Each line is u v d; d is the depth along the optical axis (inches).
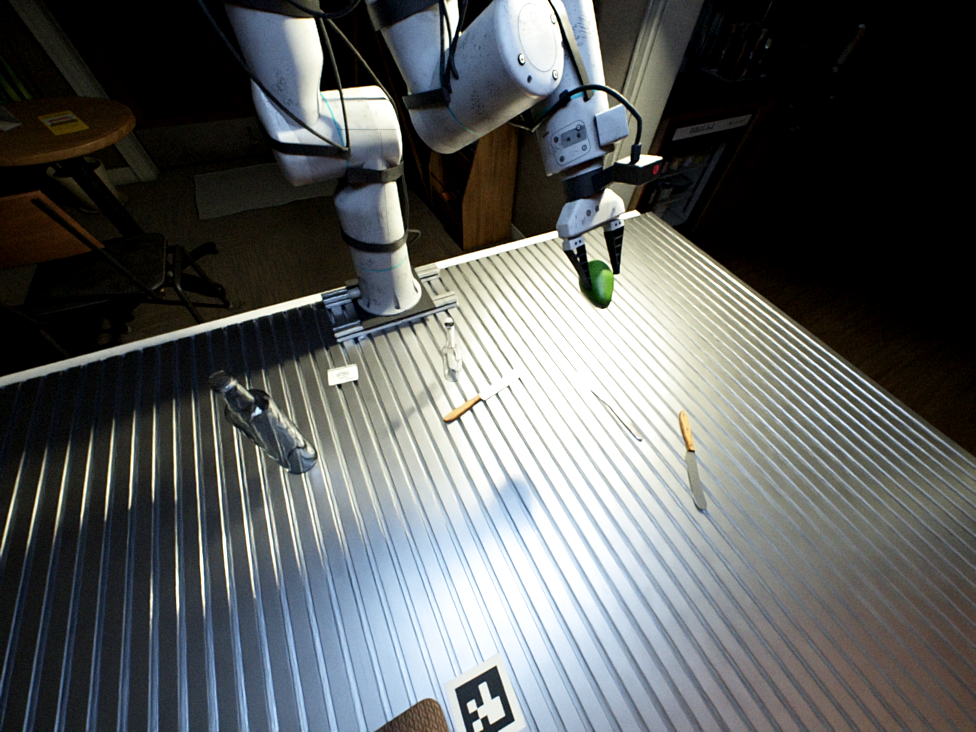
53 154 47.65
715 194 84.40
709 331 38.00
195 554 22.99
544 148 19.27
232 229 87.66
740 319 39.29
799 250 98.14
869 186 124.35
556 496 27.12
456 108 17.46
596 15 49.22
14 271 74.75
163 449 26.83
